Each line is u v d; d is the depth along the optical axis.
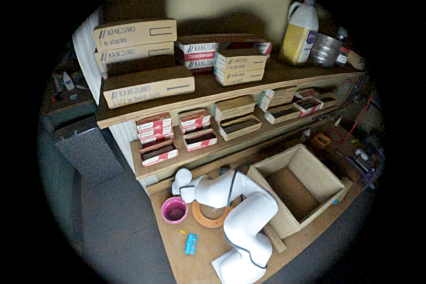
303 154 1.025
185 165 1.018
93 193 1.800
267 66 0.555
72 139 1.364
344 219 1.722
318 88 1.133
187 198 0.654
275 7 0.545
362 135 2.477
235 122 0.747
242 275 0.399
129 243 1.468
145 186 0.944
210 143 0.658
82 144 1.463
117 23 0.314
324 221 0.904
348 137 1.503
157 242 1.506
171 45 0.372
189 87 0.369
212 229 0.861
